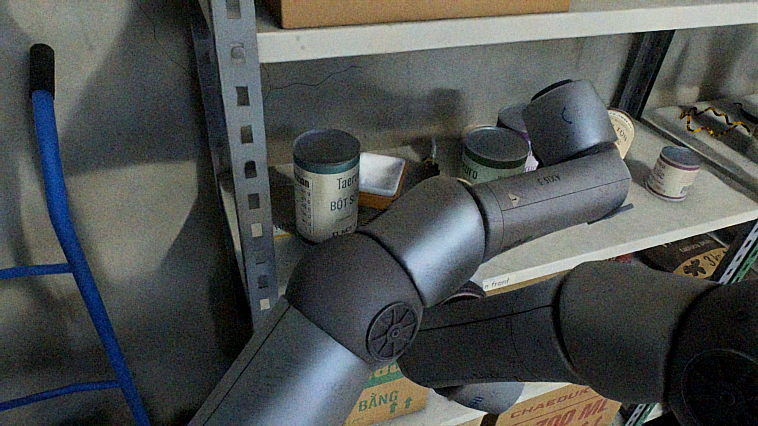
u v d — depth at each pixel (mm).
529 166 880
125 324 1146
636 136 1204
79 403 1236
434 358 414
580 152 479
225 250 1128
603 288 288
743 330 217
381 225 353
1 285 979
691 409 227
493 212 372
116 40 806
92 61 811
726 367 217
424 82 1063
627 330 264
